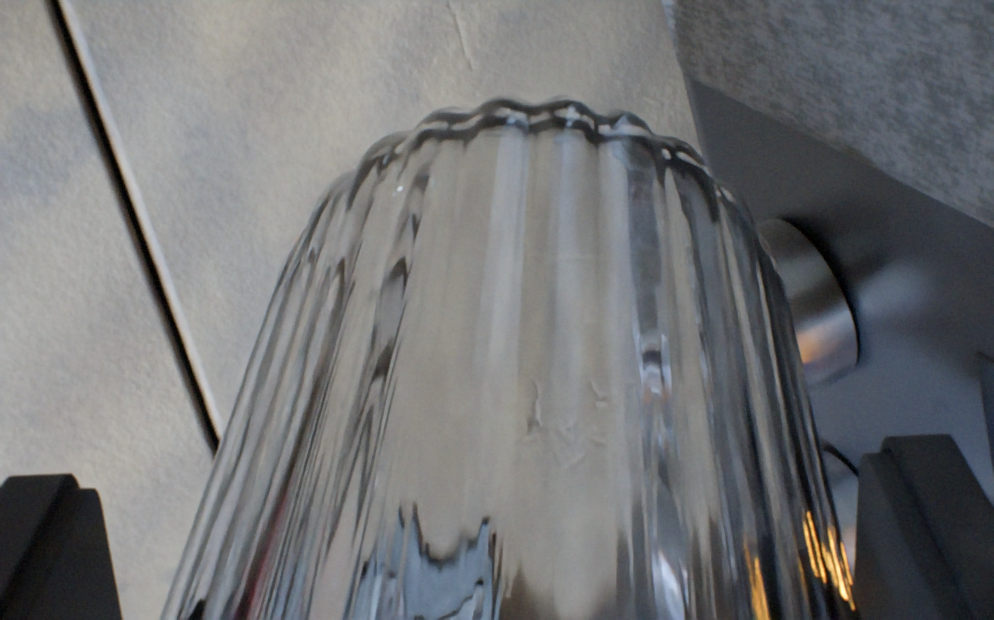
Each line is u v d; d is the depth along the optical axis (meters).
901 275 0.210
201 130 0.253
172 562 0.282
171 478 0.275
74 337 0.259
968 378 0.205
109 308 0.259
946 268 0.198
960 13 0.167
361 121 0.262
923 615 0.109
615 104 0.279
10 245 0.249
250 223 0.262
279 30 0.251
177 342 0.290
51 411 0.262
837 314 0.228
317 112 0.259
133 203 0.255
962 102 0.174
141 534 0.278
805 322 0.227
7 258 0.249
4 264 0.249
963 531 0.112
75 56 0.253
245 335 0.270
